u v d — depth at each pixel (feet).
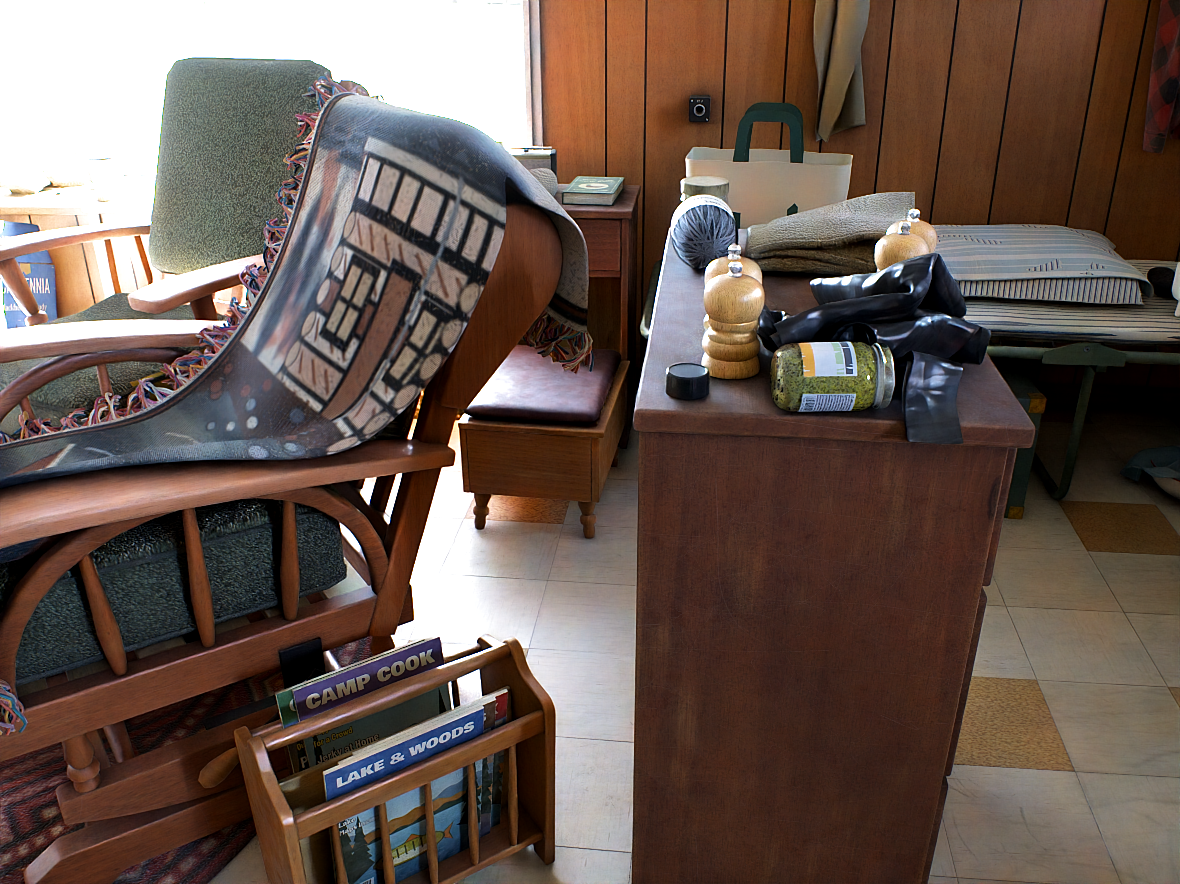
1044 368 9.250
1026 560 7.010
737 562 3.134
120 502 3.615
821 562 3.099
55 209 9.625
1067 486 7.566
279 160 7.166
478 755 4.116
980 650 6.110
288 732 3.889
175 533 4.250
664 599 3.224
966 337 2.995
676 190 8.941
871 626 3.180
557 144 8.886
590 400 7.028
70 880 4.411
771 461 2.971
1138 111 8.204
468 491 7.259
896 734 3.354
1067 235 7.572
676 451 2.992
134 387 6.087
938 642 3.177
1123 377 9.197
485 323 4.424
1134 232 8.628
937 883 4.567
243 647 4.454
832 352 2.786
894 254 3.462
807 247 3.979
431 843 4.195
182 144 7.516
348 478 4.170
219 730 4.675
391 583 4.750
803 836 3.600
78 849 4.394
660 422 2.914
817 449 2.937
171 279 6.060
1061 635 6.232
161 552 4.195
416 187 4.330
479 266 4.138
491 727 4.183
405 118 4.498
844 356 2.777
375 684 4.353
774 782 3.504
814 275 4.097
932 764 3.392
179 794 4.577
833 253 3.996
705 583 3.180
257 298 5.306
